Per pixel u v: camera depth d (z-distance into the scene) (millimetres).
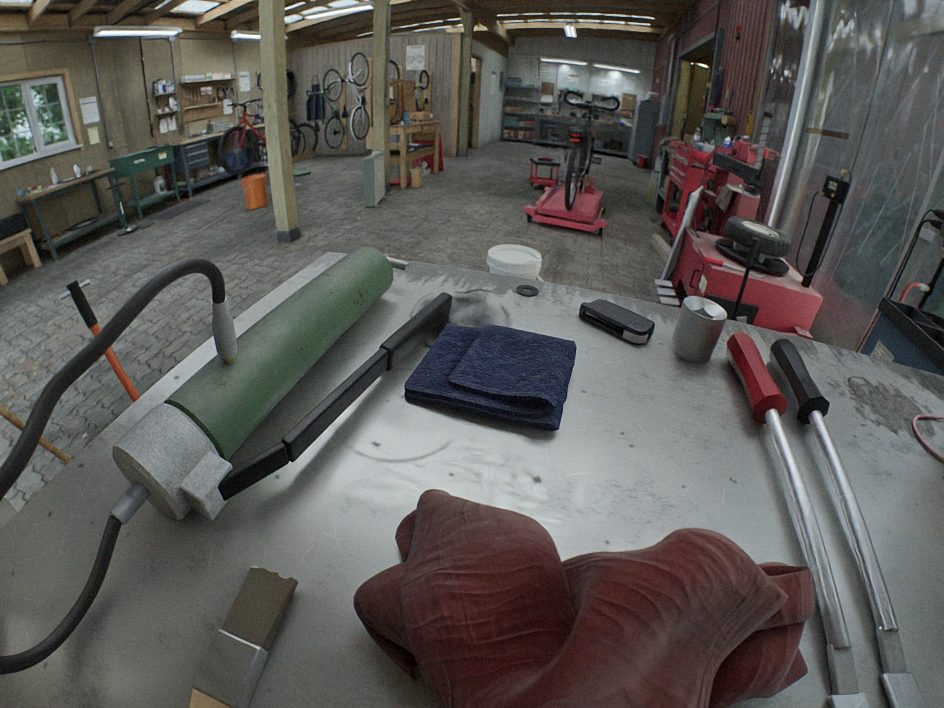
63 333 1891
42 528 159
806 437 267
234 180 5899
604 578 111
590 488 236
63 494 184
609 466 251
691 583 105
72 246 3484
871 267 1986
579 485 238
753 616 109
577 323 401
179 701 111
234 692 114
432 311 358
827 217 1496
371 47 6262
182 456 179
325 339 309
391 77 6219
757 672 102
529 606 125
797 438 266
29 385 1448
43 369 1572
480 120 8210
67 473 198
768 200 2602
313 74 6786
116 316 132
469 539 154
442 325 384
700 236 2216
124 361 1701
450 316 399
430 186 4859
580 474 246
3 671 76
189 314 2123
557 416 276
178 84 4483
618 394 312
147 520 186
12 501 909
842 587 157
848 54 1616
